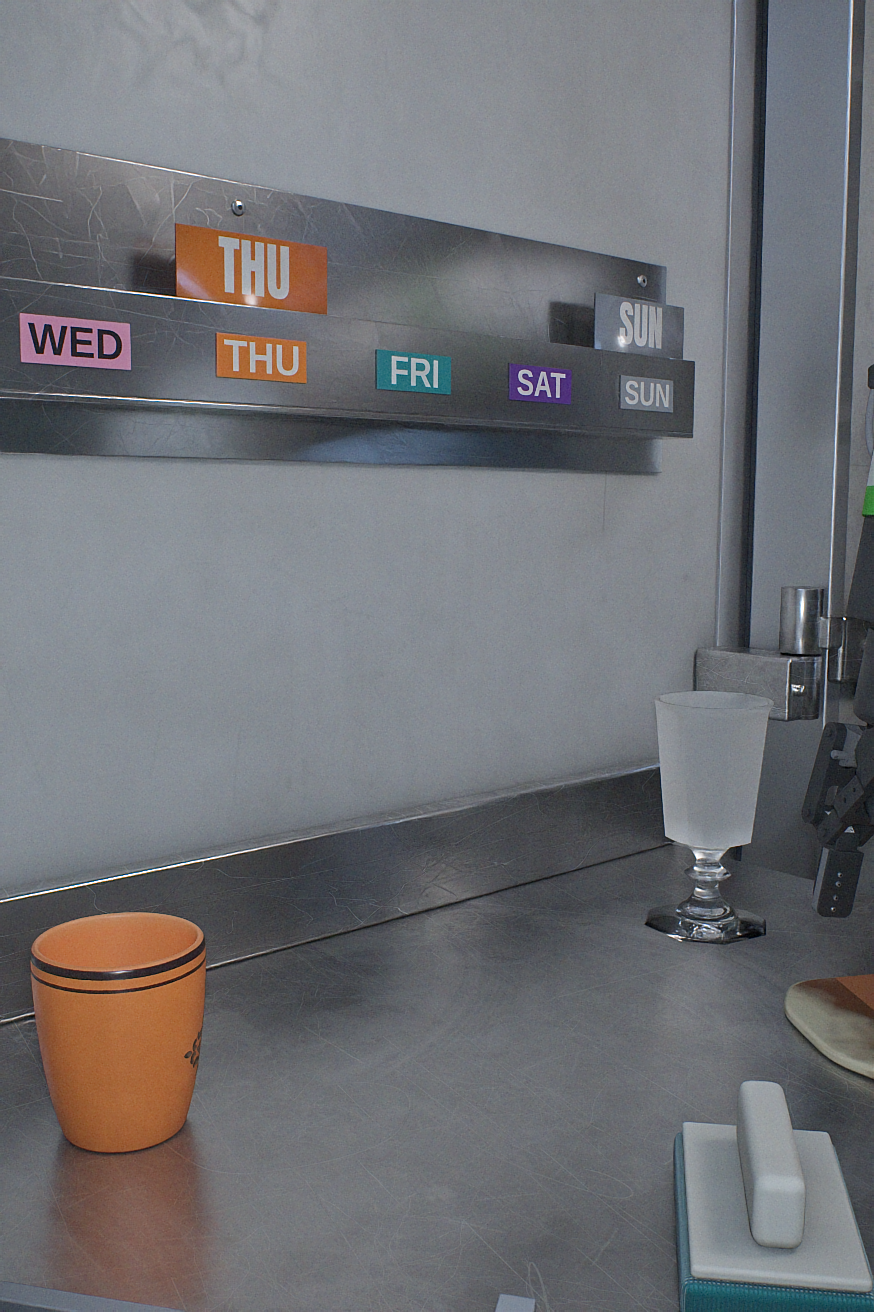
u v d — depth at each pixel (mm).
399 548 830
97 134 665
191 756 741
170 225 695
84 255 664
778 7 998
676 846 1014
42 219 647
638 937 800
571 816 934
